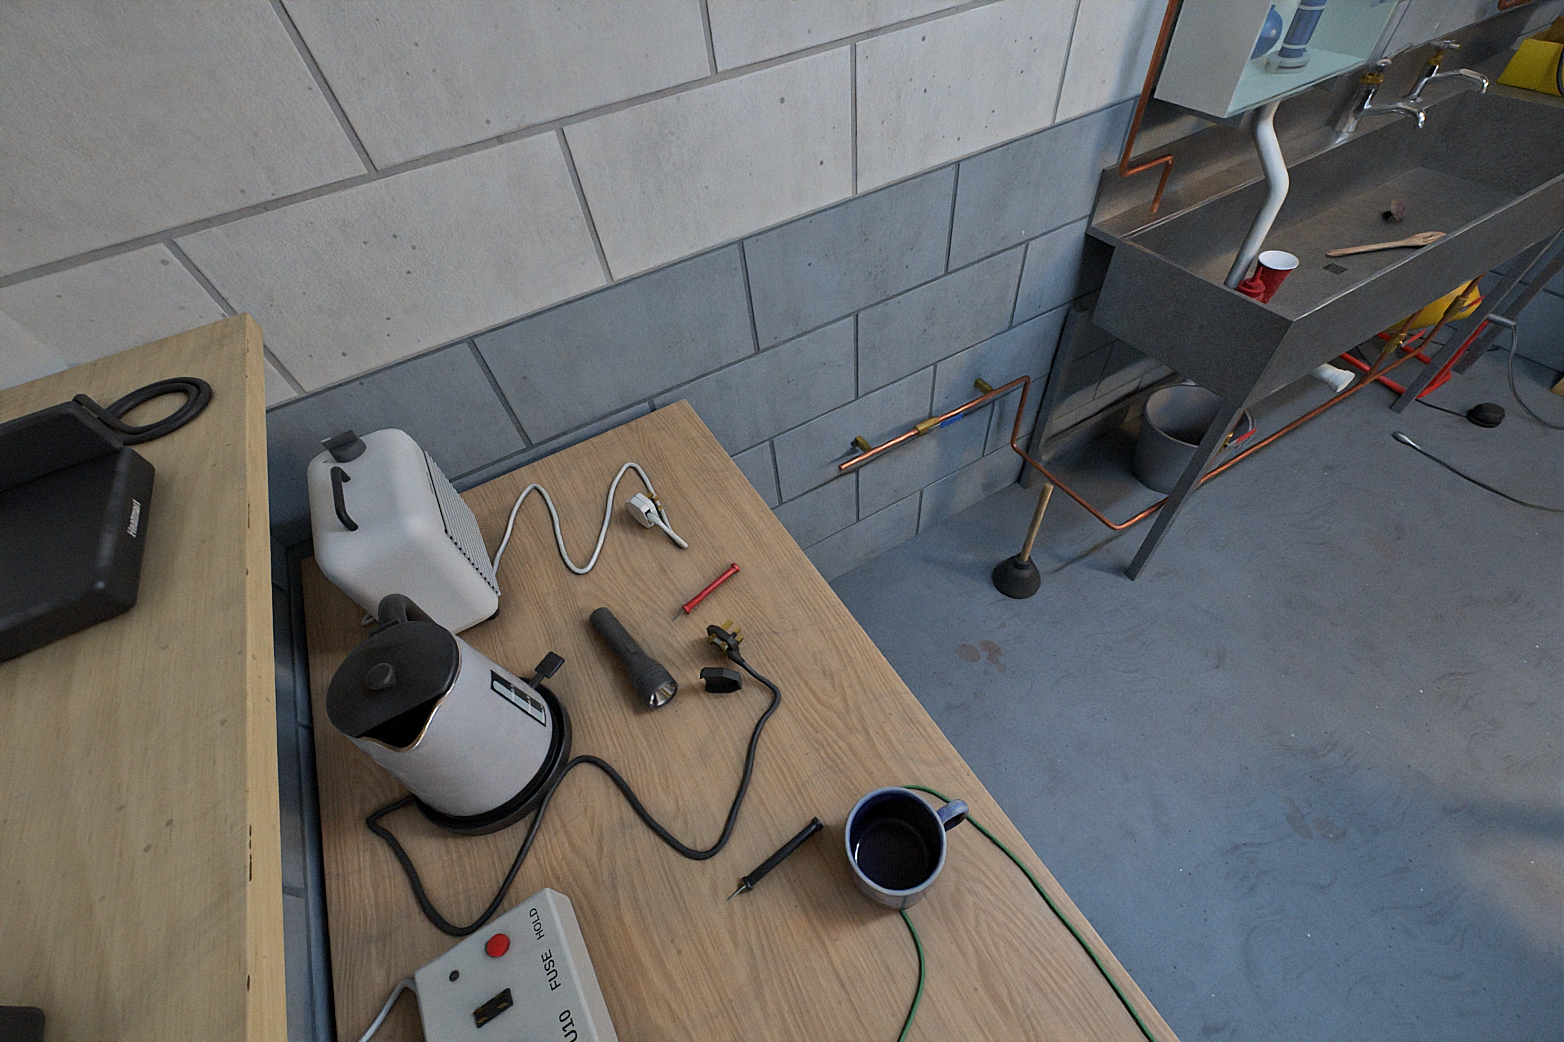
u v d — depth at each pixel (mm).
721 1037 566
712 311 1096
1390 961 1252
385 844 698
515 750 663
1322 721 1550
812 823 661
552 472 1051
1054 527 1992
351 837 706
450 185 787
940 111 1062
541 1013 540
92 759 331
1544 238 1654
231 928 274
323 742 782
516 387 1007
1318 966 1257
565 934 581
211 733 335
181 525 438
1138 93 1261
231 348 581
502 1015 542
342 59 667
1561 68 1595
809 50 897
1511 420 2100
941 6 947
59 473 439
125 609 388
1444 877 1330
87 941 276
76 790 321
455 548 768
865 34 922
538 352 987
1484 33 1728
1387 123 1622
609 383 1087
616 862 665
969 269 1344
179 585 403
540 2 716
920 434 1534
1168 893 1356
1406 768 1468
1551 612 1672
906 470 1737
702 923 623
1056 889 615
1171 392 2000
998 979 575
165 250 696
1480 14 1675
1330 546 1859
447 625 816
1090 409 2046
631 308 1017
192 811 309
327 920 681
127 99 612
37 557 388
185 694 351
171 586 403
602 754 740
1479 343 2174
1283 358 1254
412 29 679
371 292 821
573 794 714
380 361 881
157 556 421
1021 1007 561
